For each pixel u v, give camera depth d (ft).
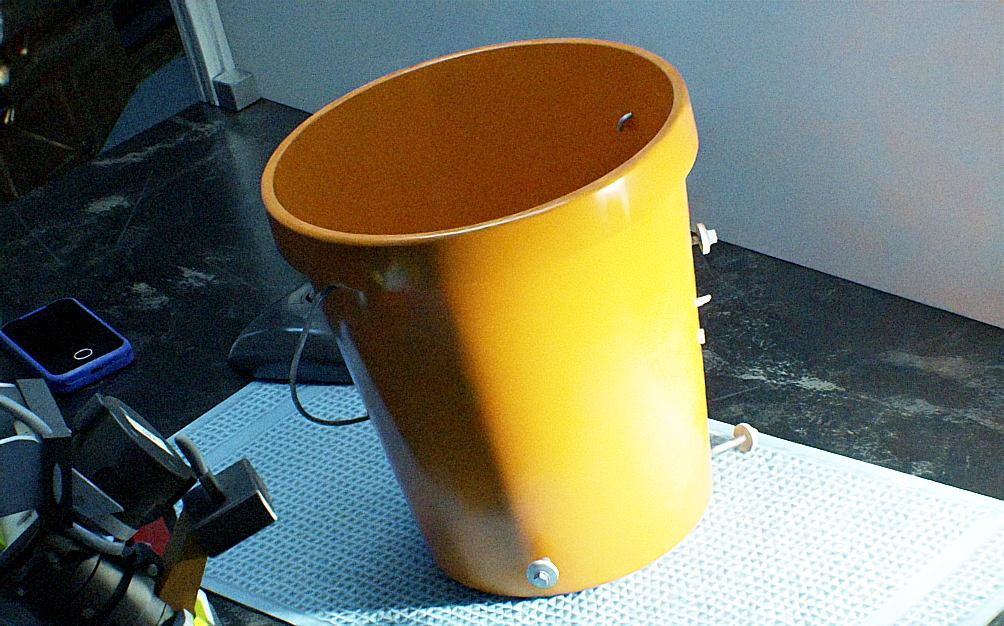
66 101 13.870
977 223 6.339
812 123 6.622
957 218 6.384
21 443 4.901
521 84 6.117
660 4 6.853
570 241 5.418
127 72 14.133
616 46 5.956
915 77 6.269
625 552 5.861
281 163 5.864
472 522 5.831
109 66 14.062
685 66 6.893
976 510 5.830
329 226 6.011
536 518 5.778
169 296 7.560
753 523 5.978
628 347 5.640
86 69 13.954
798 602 5.696
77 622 5.088
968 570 5.656
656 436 5.783
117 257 7.843
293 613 6.083
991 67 6.066
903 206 6.509
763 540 5.915
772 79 6.659
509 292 5.473
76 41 13.847
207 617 5.385
